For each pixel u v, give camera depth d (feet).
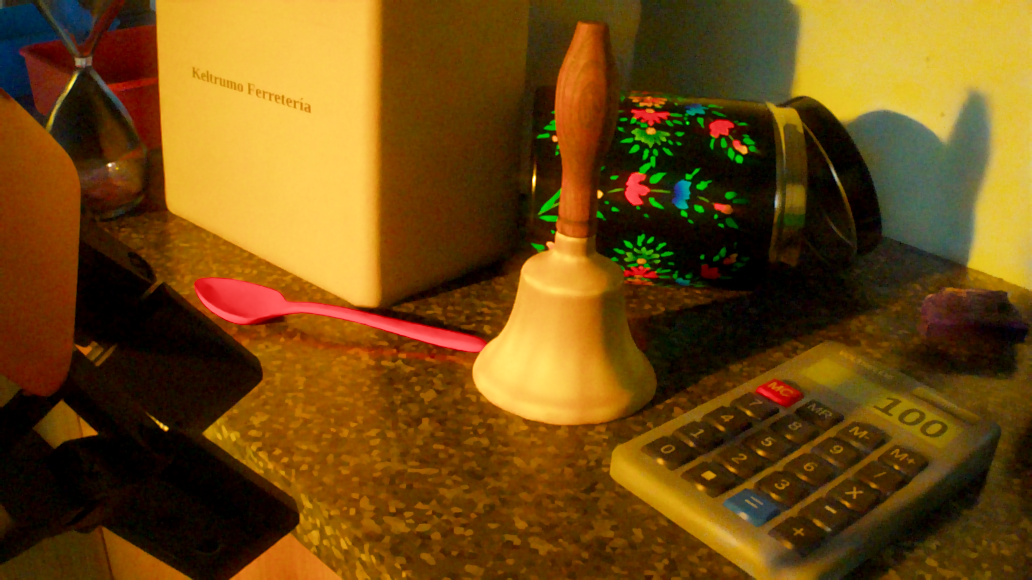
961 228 1.977
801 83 2.167
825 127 1.736
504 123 1.761
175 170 1.965
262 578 1.550
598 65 1.279
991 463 1.316
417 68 1.561
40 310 0.569
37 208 0.643
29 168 0.670
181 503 0.668
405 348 1.553
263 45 1.651
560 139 1.336
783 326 1.688
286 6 1.580
